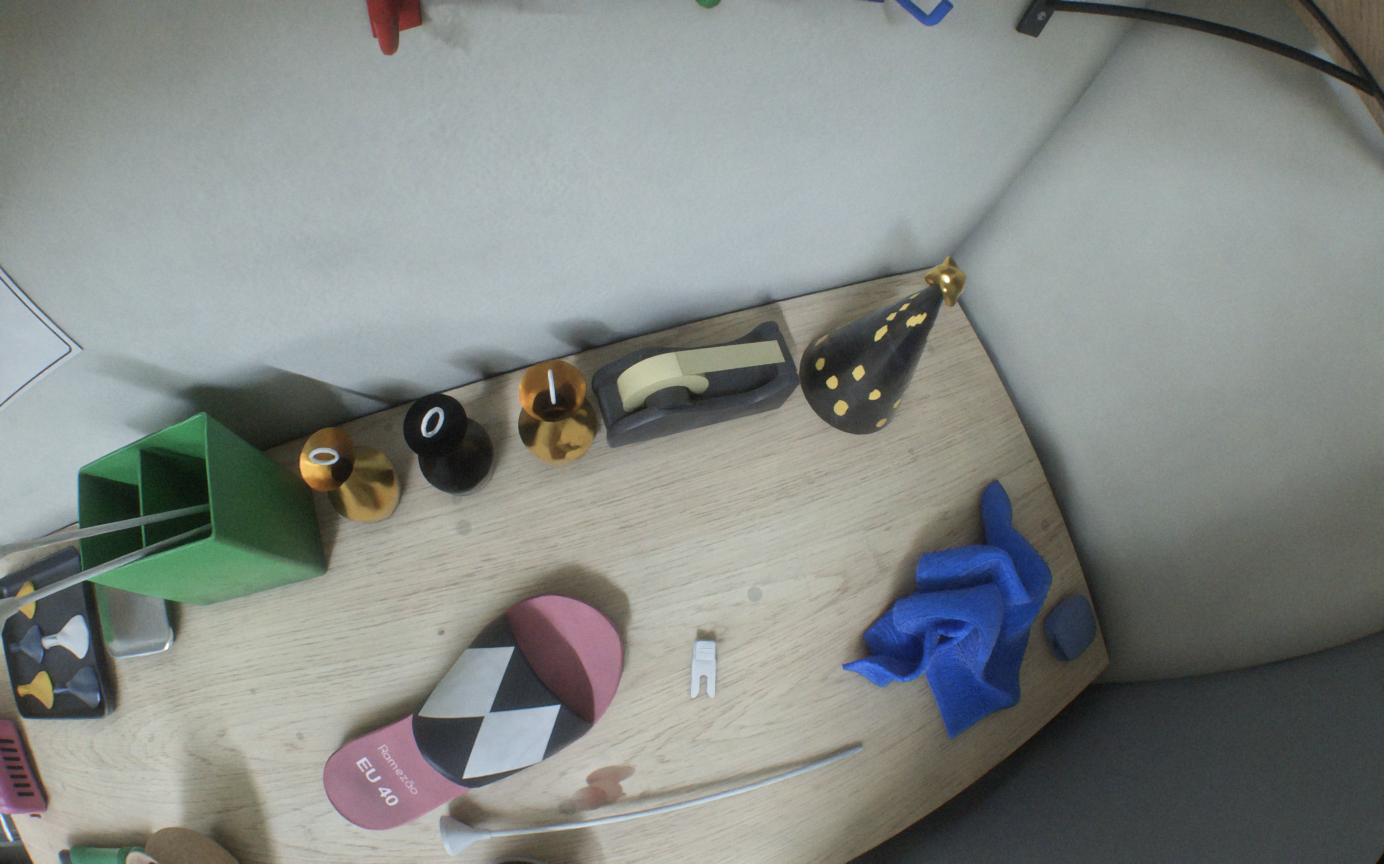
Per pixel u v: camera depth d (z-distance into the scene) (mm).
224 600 327
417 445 337
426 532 392
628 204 324
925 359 526
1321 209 155
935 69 283
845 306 533
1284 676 197
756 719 377
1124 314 381
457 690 295
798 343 507
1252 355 258
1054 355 476
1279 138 170
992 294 535
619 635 363
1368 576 131
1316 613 187
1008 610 408
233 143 160
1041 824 287
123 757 225
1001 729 392
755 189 354
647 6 197
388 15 117
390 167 223
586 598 395
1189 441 336
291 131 175
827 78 272
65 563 274
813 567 430
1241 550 283
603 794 337
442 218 271
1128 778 265
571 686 347
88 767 192
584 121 250
